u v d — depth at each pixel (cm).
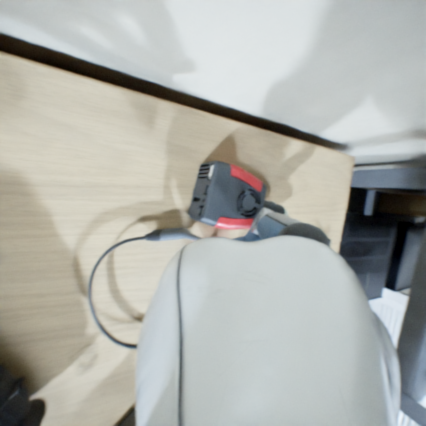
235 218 20.7
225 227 20.4
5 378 15.6
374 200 91.5
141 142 19.5
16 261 16.8
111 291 20.4
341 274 5.6
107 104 17.8
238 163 24.5
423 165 43.7
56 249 17.9
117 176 19.0
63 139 16.9
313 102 21.3
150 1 11.6
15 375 18.0
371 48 13.3
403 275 86.2
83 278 19.1
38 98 15.8
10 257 16.6
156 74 19.0
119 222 19.7
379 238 74.7
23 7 12.9
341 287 5.3
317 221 32.4
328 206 33.0
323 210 32.6
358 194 85.5
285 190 28.4
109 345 21.2
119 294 20.8
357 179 47.0
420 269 37.3
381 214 96.0
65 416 20.4
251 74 17.5
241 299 5.1
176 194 21.8
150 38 14.5
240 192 20.3
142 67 18.1
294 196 29.4
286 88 19.1
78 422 21.0
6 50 17.7
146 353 5.6
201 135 21.9
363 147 35.2
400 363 39.4
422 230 87.4
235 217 20.5
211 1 11.2
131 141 19.1
